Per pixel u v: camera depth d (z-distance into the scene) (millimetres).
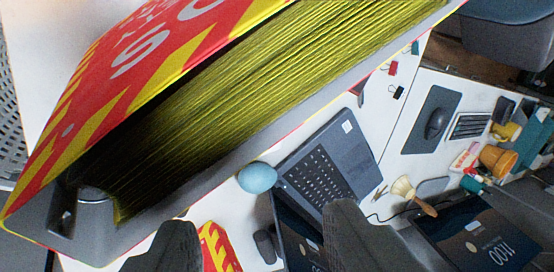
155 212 130
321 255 611
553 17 882
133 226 130
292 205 611
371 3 122
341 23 120
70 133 108
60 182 130
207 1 150
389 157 752
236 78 111
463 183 1133
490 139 1098
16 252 636
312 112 129
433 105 726
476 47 1297
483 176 1129
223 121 119
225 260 489
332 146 598
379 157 729
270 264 701
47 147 113
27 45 288
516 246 798
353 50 130
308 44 119
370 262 62
